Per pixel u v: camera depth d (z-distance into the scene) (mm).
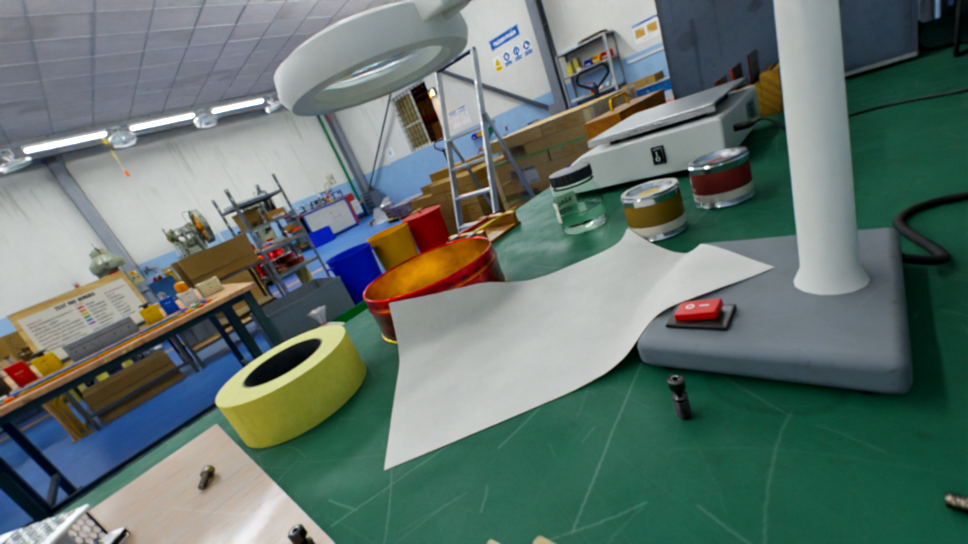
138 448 2739
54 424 4168
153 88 7169
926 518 138
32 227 8583
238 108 10288
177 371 3867
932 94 536
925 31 974
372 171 13091
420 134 11298
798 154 206
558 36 7584
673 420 215
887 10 734
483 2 8171
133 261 9697
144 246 9889
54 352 1869
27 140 7176
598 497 191
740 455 183
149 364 3720
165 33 5623
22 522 2379
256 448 356
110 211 9471
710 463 185
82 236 9130
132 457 2217
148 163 9985
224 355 4116
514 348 344
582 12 7130
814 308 217
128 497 357
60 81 5737
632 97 3500
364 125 12489
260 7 5968
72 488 2464
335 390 364
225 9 5655
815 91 189
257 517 267
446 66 3088
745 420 199
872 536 139
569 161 3206
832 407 188
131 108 7611
